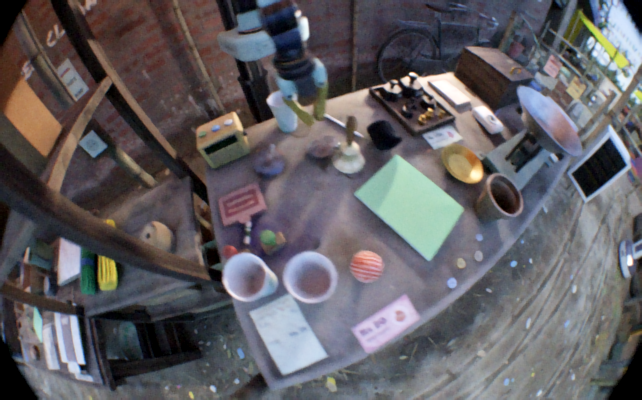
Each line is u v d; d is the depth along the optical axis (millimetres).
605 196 1158
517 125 610
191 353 838
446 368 816
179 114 1385
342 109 646
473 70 651
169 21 795
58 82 198
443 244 417
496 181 401
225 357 922
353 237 441
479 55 590
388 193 477
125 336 851
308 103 1933
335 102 666
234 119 500
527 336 775
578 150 236
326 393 816
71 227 113
